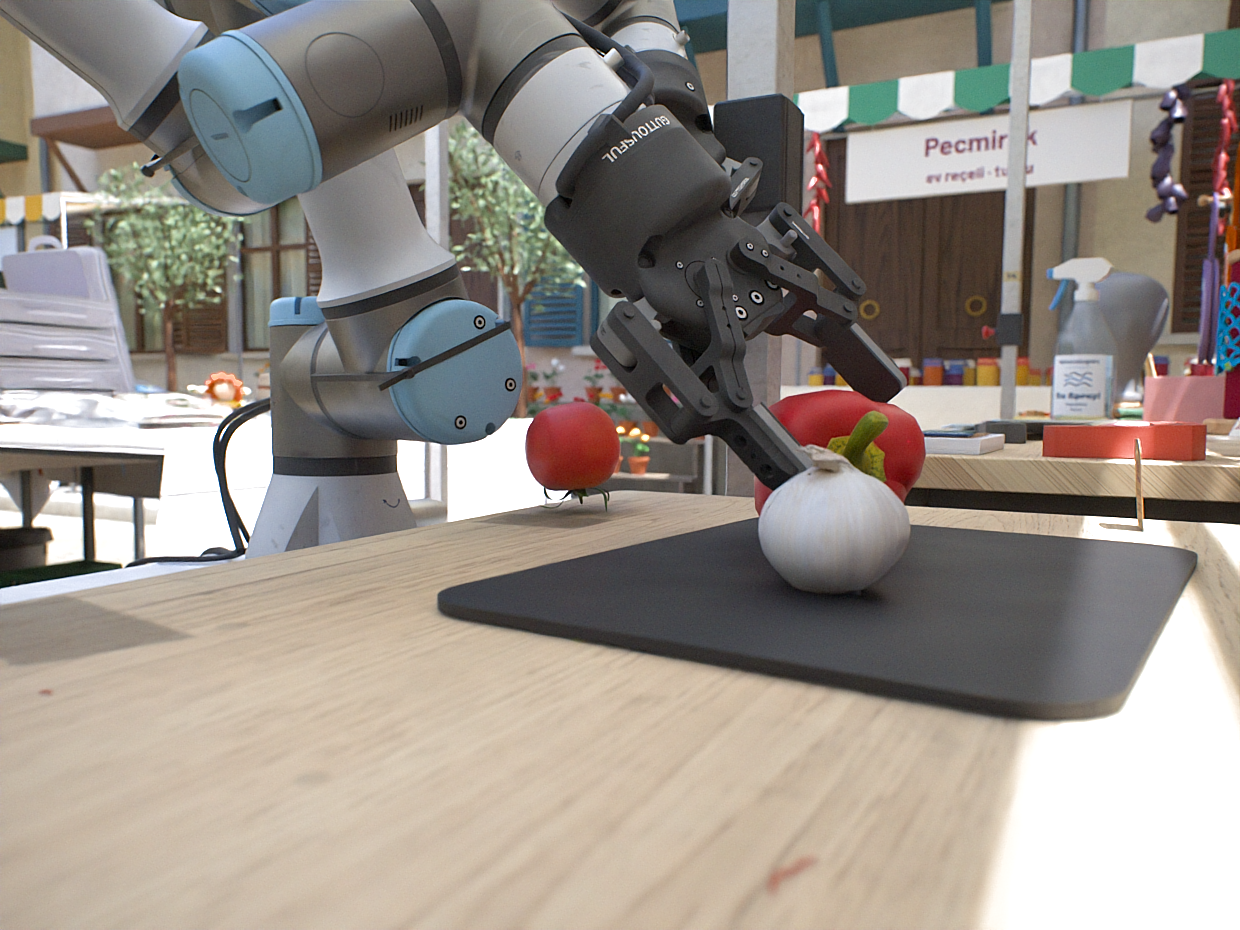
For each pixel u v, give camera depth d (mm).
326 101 378
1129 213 5319
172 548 1780
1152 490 647
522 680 246
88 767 188
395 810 169
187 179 485
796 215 466
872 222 6051
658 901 139
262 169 376
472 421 598
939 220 5854
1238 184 1620
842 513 317
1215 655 277
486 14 414
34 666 257
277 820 165
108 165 9017
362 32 386
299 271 8334
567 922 134
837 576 318
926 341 5928
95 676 248
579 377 6919
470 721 215
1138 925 135
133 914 136
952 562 399
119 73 440
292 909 137
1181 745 205
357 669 255
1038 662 249
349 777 183
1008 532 490
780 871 146
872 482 329
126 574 740
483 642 283
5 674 250
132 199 6240
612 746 200
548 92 411
